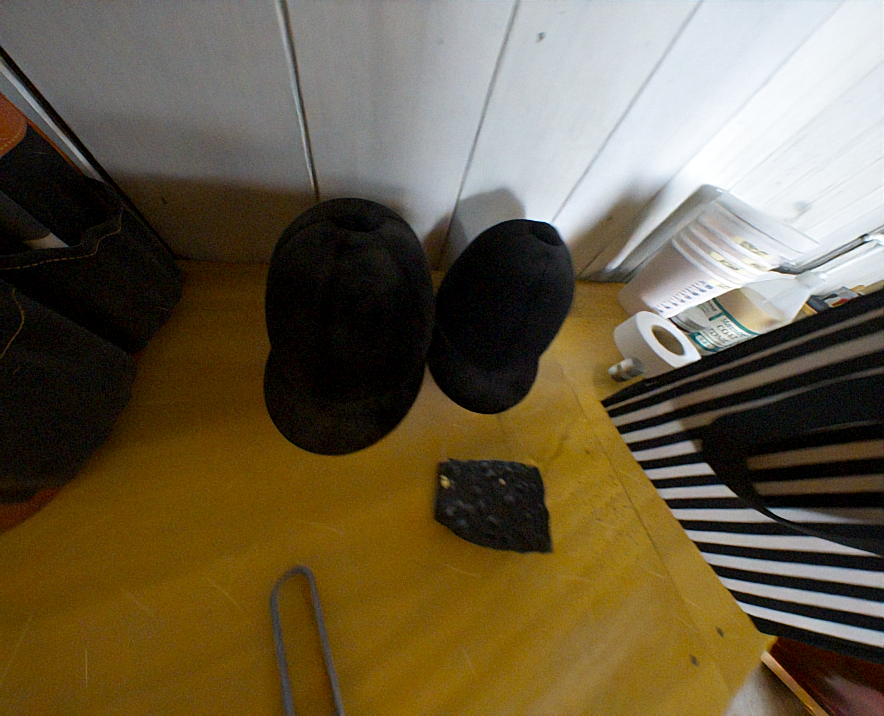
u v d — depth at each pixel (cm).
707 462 26.0
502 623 19.7
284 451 22.3
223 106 20.3
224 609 16.1
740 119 32.2
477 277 25.9
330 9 17.3
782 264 82.0
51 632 13.6
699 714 19.6
